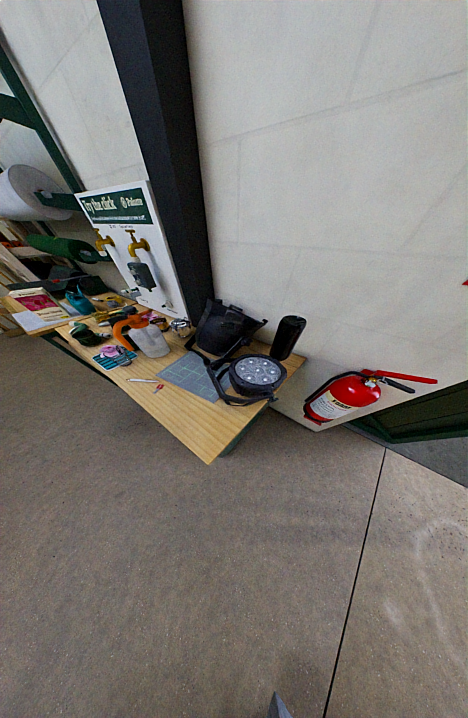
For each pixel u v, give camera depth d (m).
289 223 0.419
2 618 0.675
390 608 0.683
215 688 0.570
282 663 0.601
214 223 0.531
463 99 0.217
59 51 0.438
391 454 1.122
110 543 0.828
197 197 0.480
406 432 1.035
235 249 0.554
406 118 0.246
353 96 0.257
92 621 0.668
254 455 1.127
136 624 0.662
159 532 0.855
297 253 0.457
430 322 0.399
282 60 0.269
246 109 0.327
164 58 0.303
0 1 0.433
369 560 0.778
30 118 0.589
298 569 0.761
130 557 0.793
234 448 1.162
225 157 0.398
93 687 0.574
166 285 0.806
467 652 0.612
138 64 0.307
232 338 0.580
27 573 0.761
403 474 1.035
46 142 0.634
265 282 0.579
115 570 0.764
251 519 0.888
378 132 0.266
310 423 1.187
